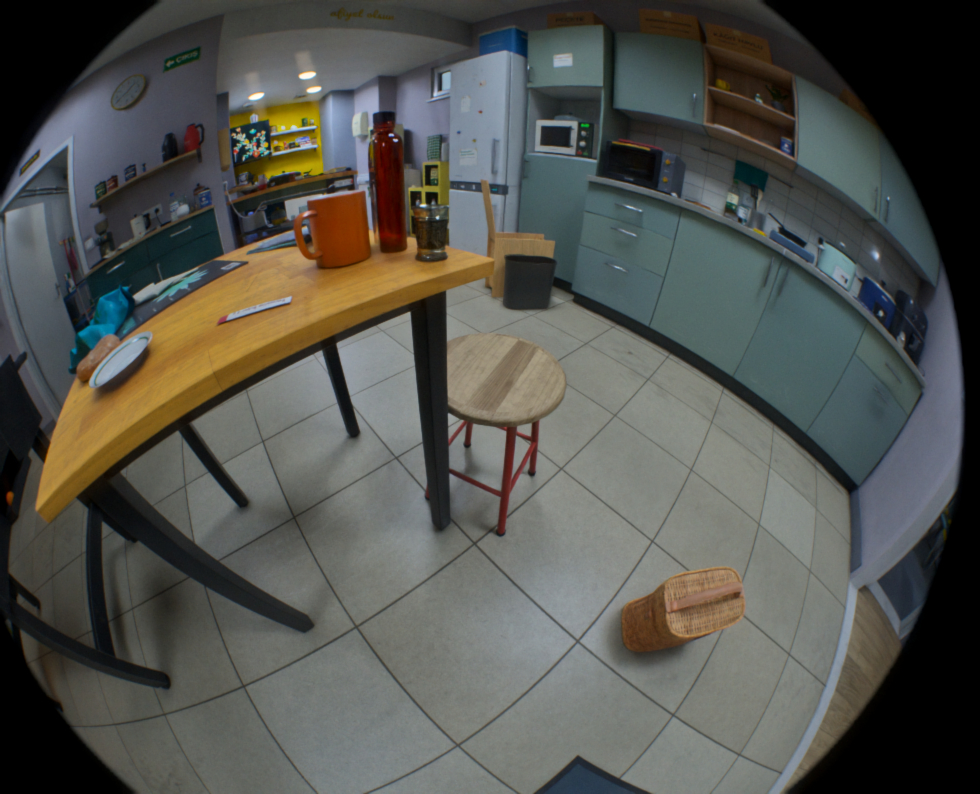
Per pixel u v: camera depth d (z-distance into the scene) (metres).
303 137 3.163
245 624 0.596
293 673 0.525
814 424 0.929
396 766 0.372
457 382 0.644
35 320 0.651
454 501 0.950
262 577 0.714
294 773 0.294
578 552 0.815
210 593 0.635
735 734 0.253
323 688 0.511
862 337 0.536
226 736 0.312
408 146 3.132
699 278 1.263
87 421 0.153
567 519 0.898
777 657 0.389
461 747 0.424
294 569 0.749
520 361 0.703
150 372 0.207
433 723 0.474
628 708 0.454
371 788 0.309
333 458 1.058
